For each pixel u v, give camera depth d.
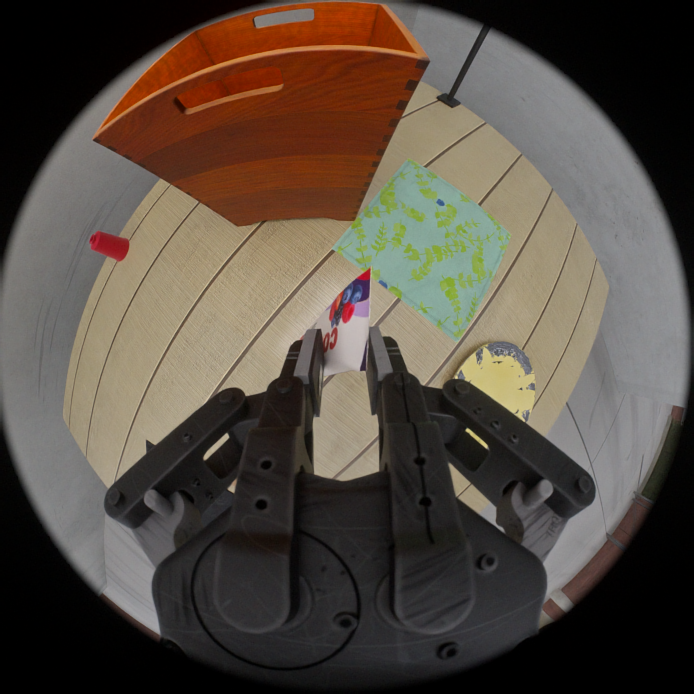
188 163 0.157
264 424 0.056
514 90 0.424
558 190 0.797
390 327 0.396
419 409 0.058
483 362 0.386
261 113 0.114
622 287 0.755
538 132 0.569
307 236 0.383
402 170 0.377
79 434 0.395
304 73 0.076
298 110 0.117
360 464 0.410
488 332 0.400
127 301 0.379
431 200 0.382
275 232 0.381
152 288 0.380
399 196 0.381
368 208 0.381
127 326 0.383
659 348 0.532
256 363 0.394
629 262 0.586
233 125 0.121
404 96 0.097
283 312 0.390
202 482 0.050
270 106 0.107
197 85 0.062
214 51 0.094
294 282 0.388
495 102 0.596
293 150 0.175
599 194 0.525
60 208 0.201
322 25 0.086
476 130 0.369
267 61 0.059
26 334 0.233
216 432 0.054
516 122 0.626
